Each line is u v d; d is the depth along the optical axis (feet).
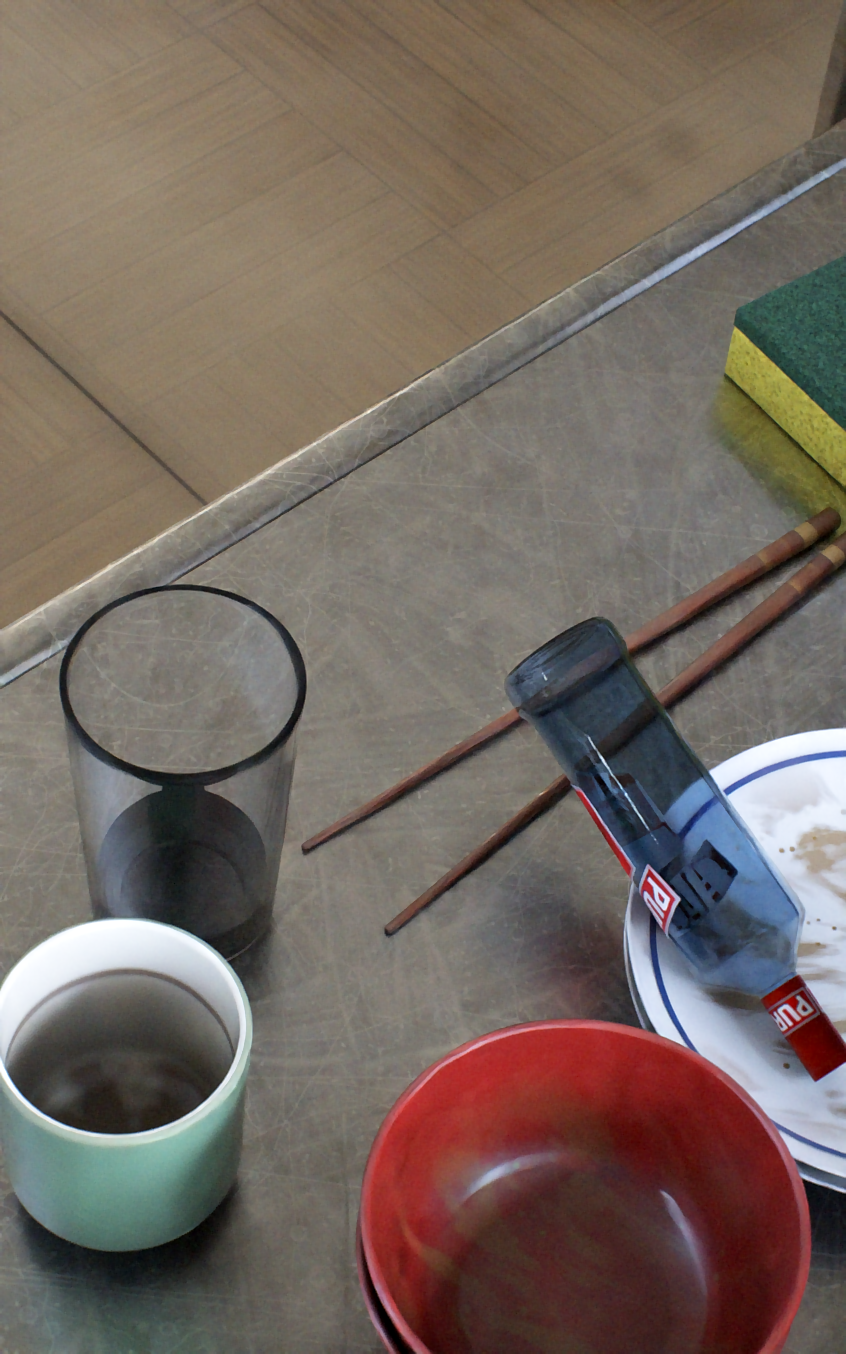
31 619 3.203
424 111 7.969
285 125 7.896
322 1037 2.901
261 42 8.107
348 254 7.596
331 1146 2.825
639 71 8.134
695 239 3.657
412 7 8.245
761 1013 2.888
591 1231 2.655
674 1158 2.651
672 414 3.473
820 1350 2.723
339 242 7.622
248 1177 2.798
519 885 3.032
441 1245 2.625
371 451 3.400
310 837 3.052
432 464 3.397
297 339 7.389
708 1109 2.596
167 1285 2.722
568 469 3.406
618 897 3.030
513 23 8.230
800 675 3.233
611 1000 2.950
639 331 3.557
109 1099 2.798
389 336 7.417
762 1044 2.864
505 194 7.780
